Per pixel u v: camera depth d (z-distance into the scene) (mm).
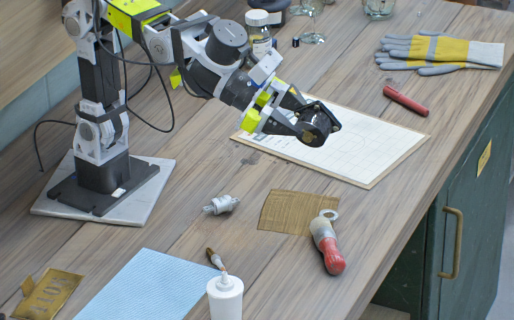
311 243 2152
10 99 2210
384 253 2123
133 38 2022
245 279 2071
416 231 2512
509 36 2801
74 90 2414
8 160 2231
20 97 2277
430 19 2880
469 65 2671
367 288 2065
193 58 1964
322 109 1957
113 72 2172
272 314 1992
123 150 2266
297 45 2769
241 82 1968
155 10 2024
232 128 2481
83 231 2194
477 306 3056
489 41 2781
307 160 2366
